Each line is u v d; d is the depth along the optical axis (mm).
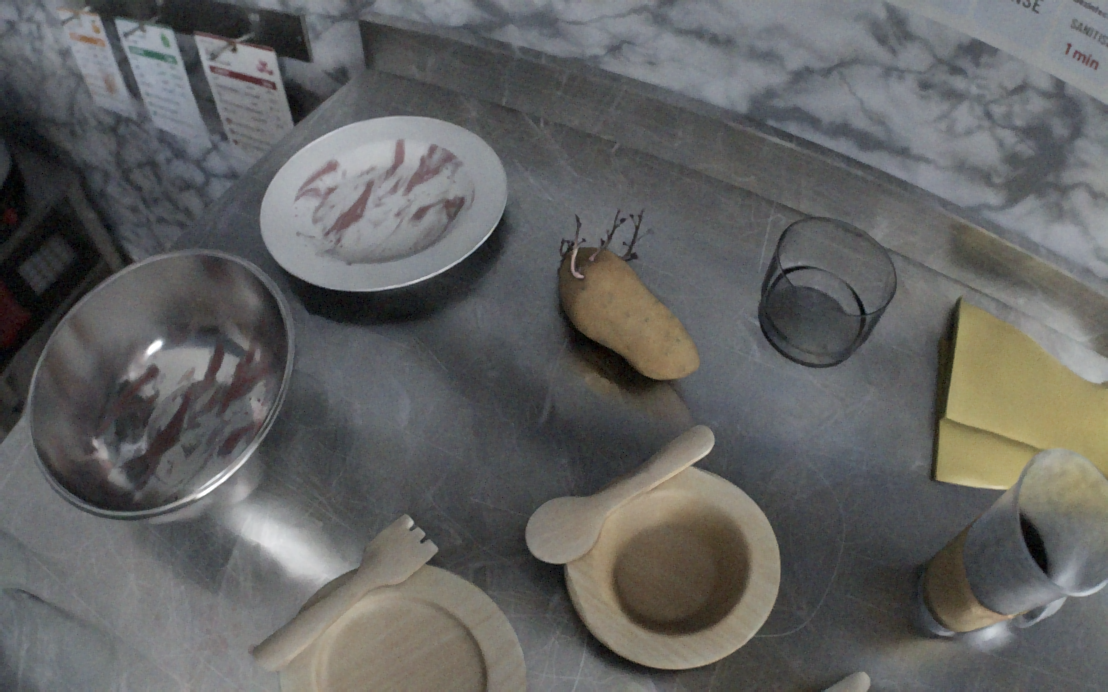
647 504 371
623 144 580
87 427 380
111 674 313
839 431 424
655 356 416
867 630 347
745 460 412
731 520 360
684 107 521
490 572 370
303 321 466
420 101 613
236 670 326
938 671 328
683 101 524
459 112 603
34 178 1309
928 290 496
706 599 355
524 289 486
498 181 519
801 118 503
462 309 475
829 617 353
